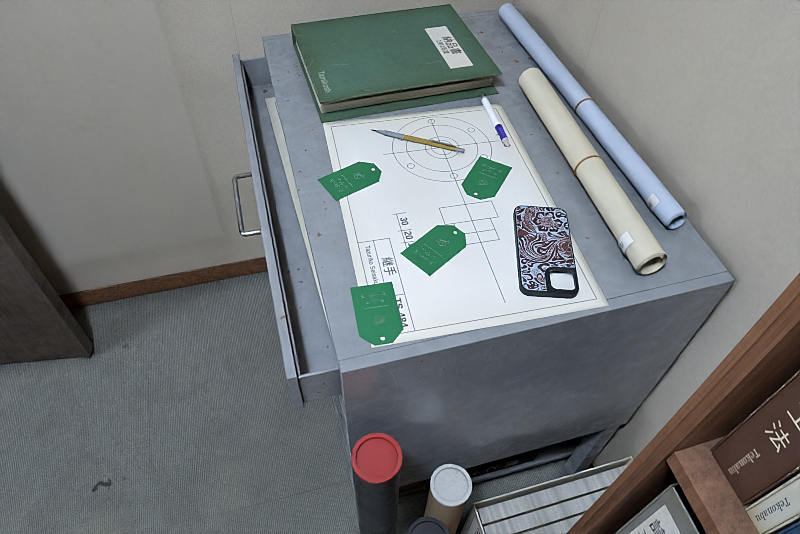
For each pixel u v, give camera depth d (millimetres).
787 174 673
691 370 918
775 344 338
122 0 1048
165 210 1446
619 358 858
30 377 1472
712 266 782
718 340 844
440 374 735
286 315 746
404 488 1203
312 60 994
